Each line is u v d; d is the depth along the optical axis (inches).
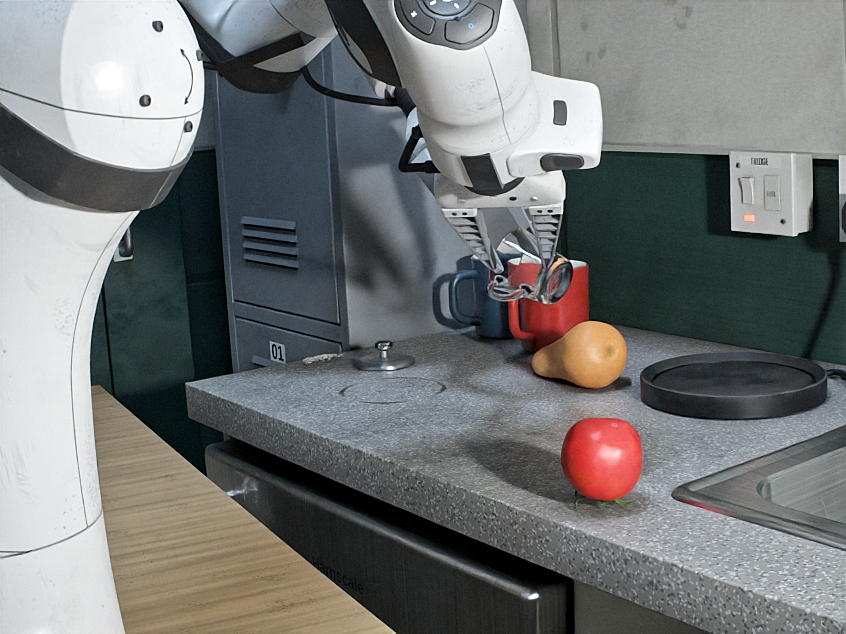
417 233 60.25
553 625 36.89
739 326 54.68
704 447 40.44
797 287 51.68
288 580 32.96
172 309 76.03
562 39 61.04
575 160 35.19
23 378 19.74
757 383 45.67
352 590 44.58
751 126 52.35
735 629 29.51
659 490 36.57
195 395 53.01
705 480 36.67
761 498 34.94
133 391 75.57
